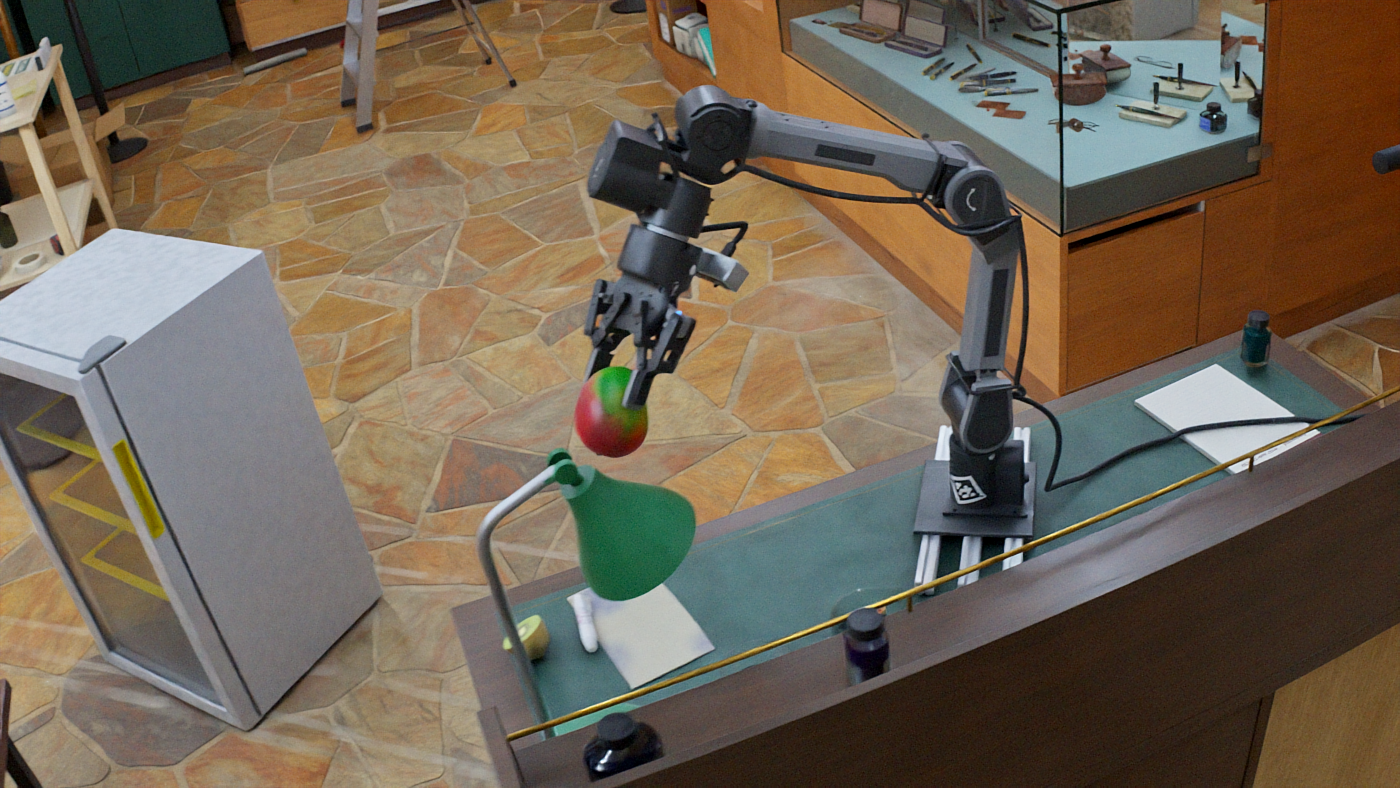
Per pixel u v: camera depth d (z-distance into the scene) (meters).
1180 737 1.224
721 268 1.272
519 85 5.513
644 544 1.099
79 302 2.243
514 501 1.080
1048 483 1.484
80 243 4.124
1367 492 1.148
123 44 6.298
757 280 3.730
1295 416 1.565
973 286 1.367
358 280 4.110
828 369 3.282
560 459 1.090
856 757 1.050
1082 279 2.734
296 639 2.525
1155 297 2.837
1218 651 1.175
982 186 1.261
